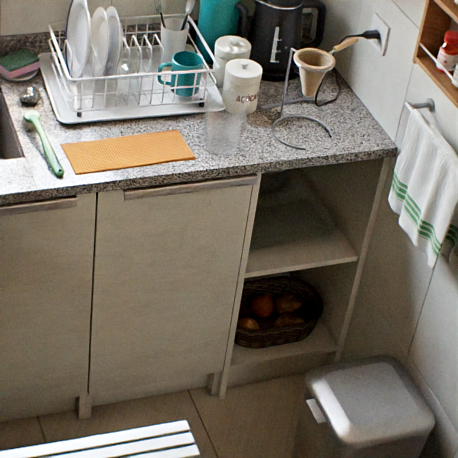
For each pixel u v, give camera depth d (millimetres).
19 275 2724
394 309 2989
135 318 2956
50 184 2567
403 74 2774
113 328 2952
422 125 2579
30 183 2561
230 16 2977
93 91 2742
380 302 3062
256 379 3357
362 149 2824
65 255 2734
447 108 2599
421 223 2620
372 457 2743
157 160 2681
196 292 2972
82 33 2828
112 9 2843
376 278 3066
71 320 2881
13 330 2834
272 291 3429
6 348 2865
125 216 2721
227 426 3214
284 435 3210
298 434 2953
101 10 2830
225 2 2944
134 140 2737
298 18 2966
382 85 2886
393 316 2999
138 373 3099
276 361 3270
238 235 2892
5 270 2698
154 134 2768
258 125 2856
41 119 2770
